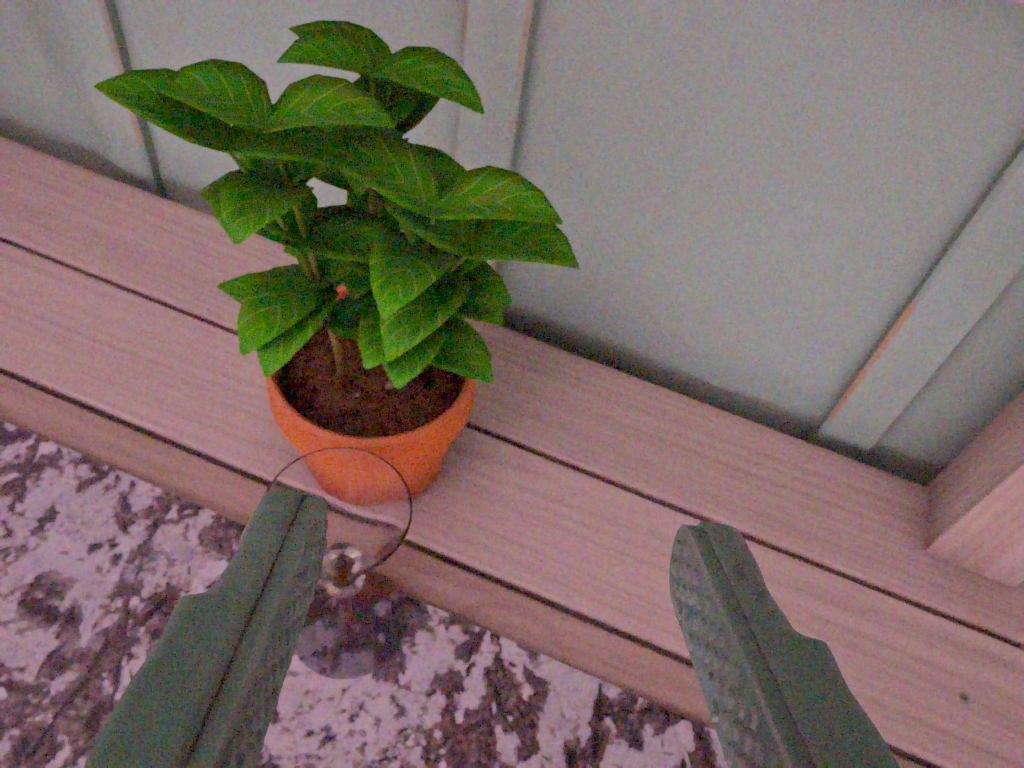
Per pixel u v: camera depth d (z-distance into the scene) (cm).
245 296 37.5
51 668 44.1
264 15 54.3
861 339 55.2
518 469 55.5
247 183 33.0
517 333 62.9
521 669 47.0
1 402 53.9
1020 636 52.4
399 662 46.4
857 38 41.9
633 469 56.6
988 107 42.0
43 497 49.9
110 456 52.5
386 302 32.5
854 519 56.3
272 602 12.0
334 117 30.9
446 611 48.9
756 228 52.1
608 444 57.6
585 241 58.0
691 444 58.5
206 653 10.7
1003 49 39.9
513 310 65.8
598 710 46.1
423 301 35.4
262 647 11.1
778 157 48.1
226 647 10.9
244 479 52.6
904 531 56.2
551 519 53.5
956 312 49.7
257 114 31.8
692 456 57.9
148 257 63.1
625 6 45.1
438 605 49.1
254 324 37.2
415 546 52.0
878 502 57.4
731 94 46.4
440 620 48.2
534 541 52.4
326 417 46.1
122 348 57.7
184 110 31.4
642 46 46.3
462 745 44.1
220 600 11.7
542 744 44.7
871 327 54.2
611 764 44.5
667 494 55.7
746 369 61.1
